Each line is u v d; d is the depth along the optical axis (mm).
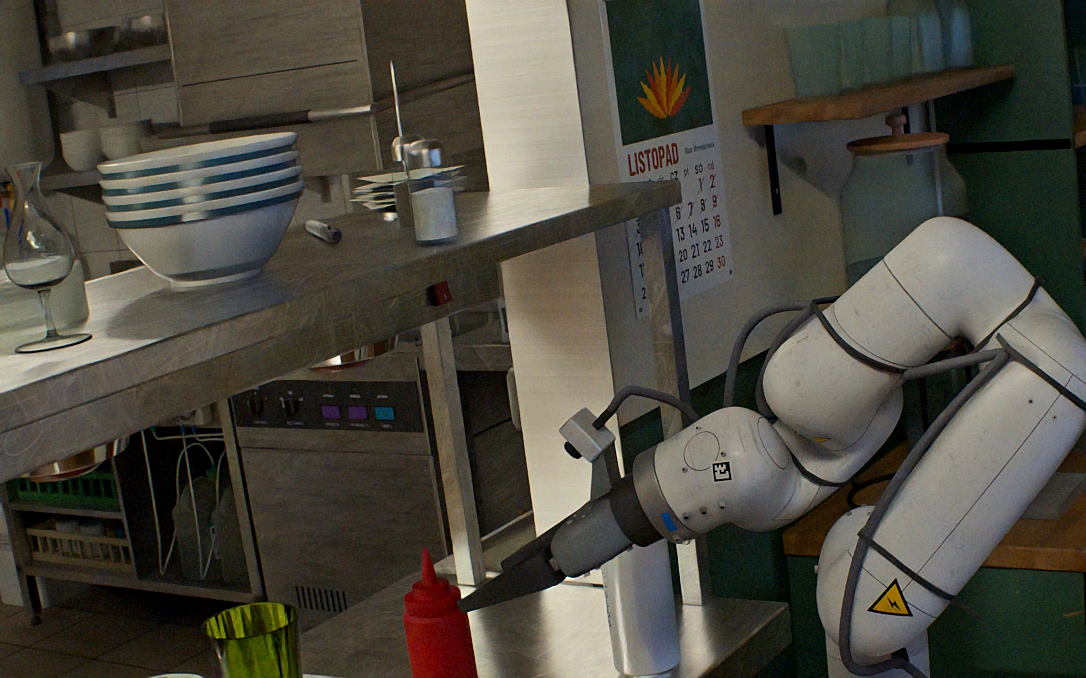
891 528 1135
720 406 2022
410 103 3828
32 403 994
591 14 1753
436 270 1346
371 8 3694
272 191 1306
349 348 1430
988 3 2493
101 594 5216
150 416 1231
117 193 1292
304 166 3862
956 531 1121
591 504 1321
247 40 3852
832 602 1163
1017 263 1198
